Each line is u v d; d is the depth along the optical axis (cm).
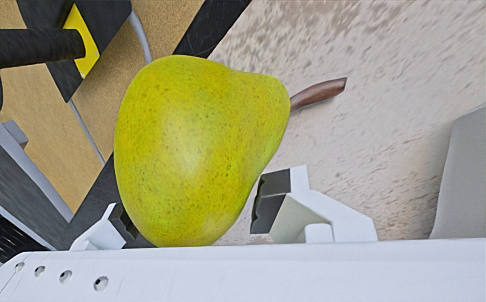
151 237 6.8
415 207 6.5
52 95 75.1
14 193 44.6
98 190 14.0
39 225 56.8
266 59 5.2
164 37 47.7
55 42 44.5
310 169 6.9
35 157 114.8
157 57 51.5
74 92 63.3
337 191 7.1
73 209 150.5
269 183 5.1
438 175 5.6
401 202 6.6
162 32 47.2
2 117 98.3
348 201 7.3
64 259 5.9
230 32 5.1
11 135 27.9
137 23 43.9
